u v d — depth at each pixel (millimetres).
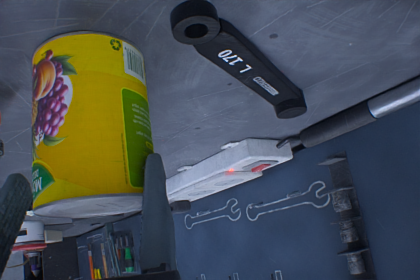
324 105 393
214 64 260
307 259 527
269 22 217
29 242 890
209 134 427
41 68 190
